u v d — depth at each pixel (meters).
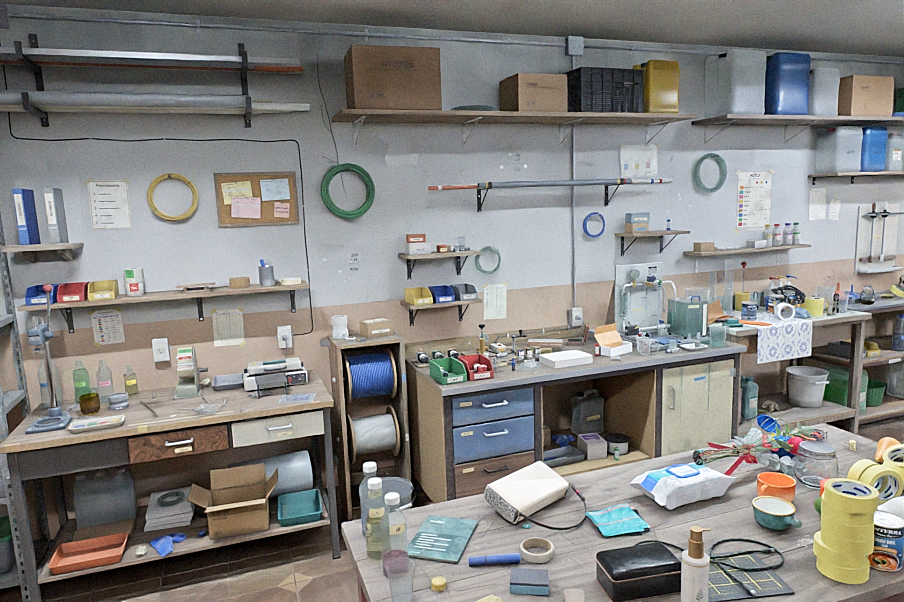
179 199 3.046
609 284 3.963
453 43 3.402
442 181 3.490
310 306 3.332
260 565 2.945
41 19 2.756
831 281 4.624
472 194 3.562
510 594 1.447
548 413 3.941
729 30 3.613
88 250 2.943
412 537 1.711
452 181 3.510
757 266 4.360
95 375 3.028
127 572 2.929
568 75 3.493
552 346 3.570
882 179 4.656
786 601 1.385
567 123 3.682
